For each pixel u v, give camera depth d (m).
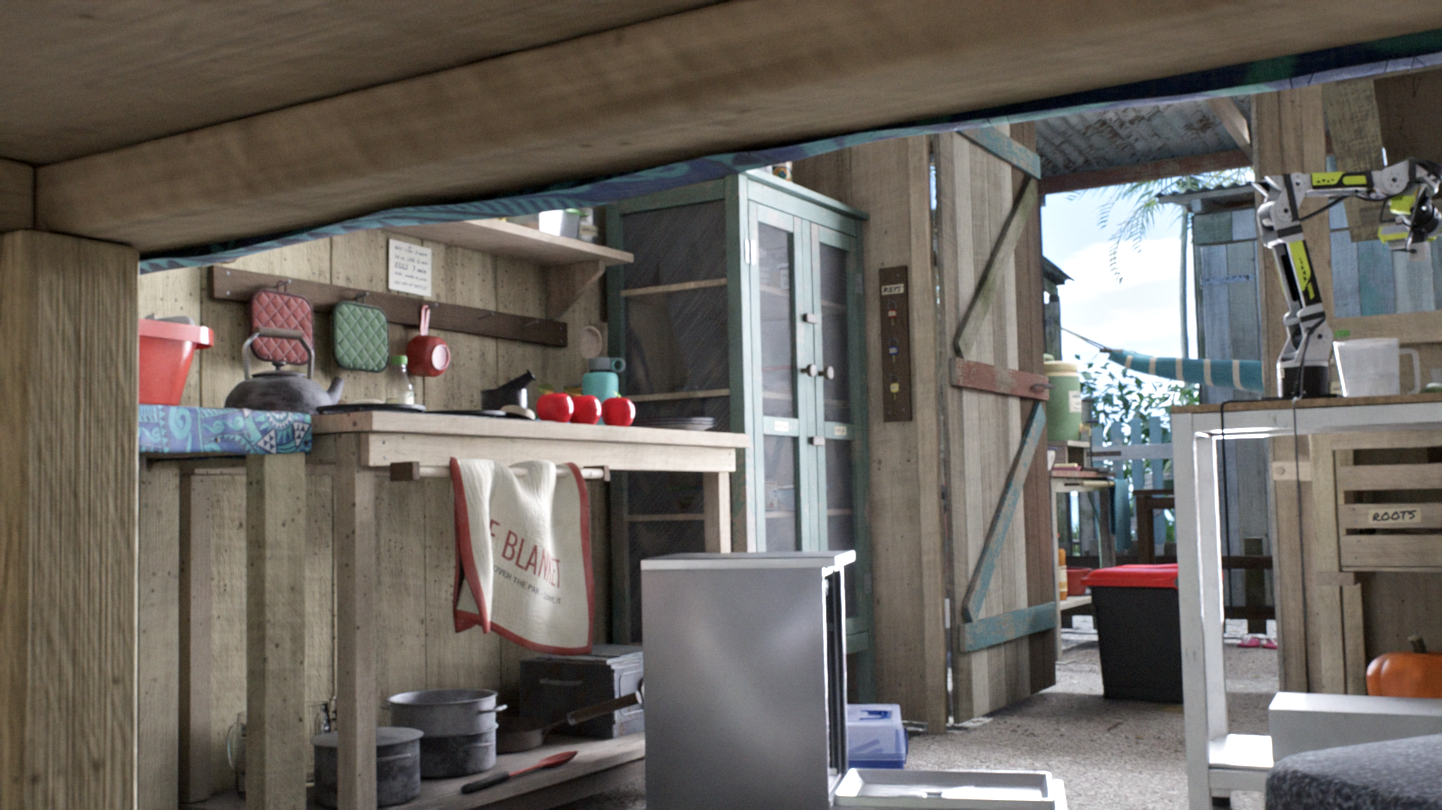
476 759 2.683
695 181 0.413
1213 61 0.329
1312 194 2.837
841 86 0.342
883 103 0.357
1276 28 0.306
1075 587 6.034
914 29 0.328
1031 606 4.562
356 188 0.438
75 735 0.486
